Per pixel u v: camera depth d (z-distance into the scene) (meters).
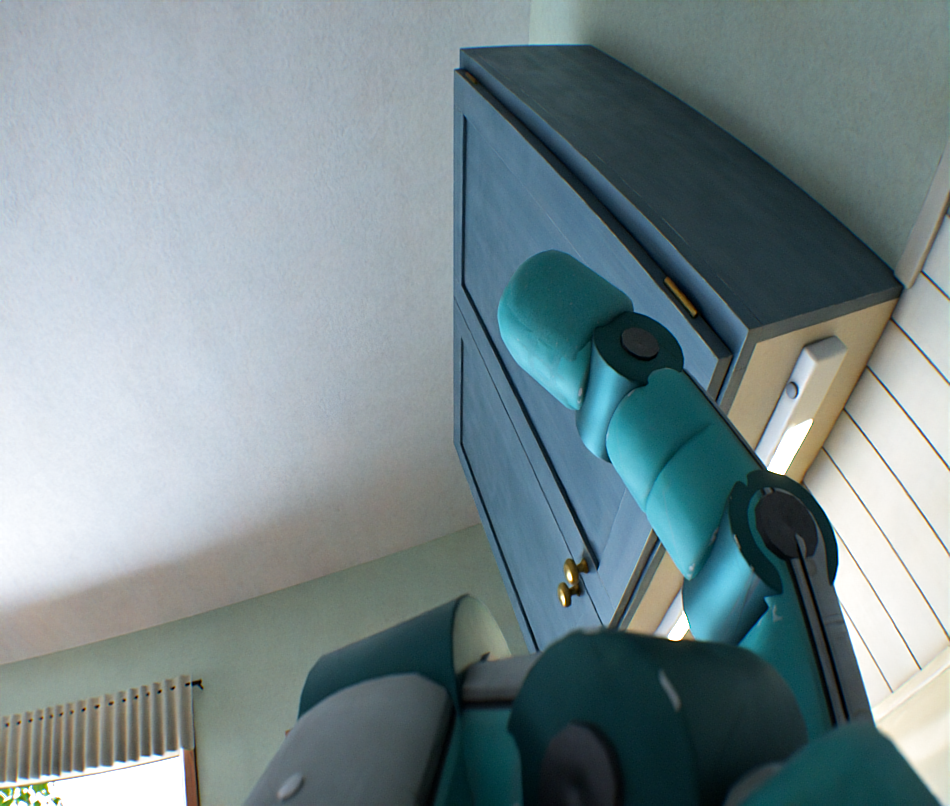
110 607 1.846
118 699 1.734
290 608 2.132
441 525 2.328
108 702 1.726
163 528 1.709
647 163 0.565
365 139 1.207
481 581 2.250
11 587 1.561
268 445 1.677
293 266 1.339
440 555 2.324
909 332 0.455
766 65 0.571
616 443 0.081
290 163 1.171
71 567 1.635
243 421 1.578
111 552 1.675
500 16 1.130
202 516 1.750
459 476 2.159
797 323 0.402
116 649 1.932
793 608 0.054
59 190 0.954
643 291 0.478
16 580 1.553
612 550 0.643
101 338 1.214
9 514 1.381
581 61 0.847
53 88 0.825
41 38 0.753
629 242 0.498
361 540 2.179
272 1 0.934
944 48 0.336
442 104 1.223
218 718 1.816
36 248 0.997
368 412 1.759
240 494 1.759
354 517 2.069
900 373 0.476
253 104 1.051
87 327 1.177
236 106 1.038
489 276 0.931
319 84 1.084
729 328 0.400
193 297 1.270
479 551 2.342
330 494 1.935
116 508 1.569
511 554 1.140
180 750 1.831
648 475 0.075
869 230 0.489
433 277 1.532
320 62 1.055
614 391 0.082
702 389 0.079
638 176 0.539
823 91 0.499
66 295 1.102
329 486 1.907
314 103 1.107
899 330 0.468
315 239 1.318
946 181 0.365
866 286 0.438
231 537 1.873
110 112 0.917
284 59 1.019
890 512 0.513
